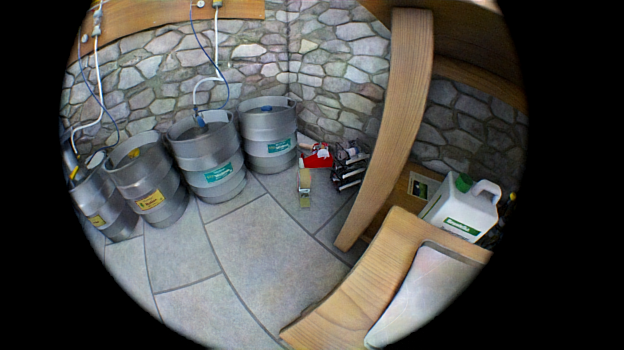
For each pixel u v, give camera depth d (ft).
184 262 1.011
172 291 0.532
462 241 0.277
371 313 0.196
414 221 0.581
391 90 0.634
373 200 0.892
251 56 3.153
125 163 1.149
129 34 1.106
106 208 0.634
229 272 1.087
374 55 2.127
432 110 1.607
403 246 0.466
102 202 0.595
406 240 0.491
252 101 3.291
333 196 2.305
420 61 0.467
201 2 1.782
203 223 1.691
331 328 0.171
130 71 1.418
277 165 2.801
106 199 0.694
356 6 1.968
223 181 2.021
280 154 2.716
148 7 1.148
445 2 0.214
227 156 2.021
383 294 0.267
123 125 1.540
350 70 2.603
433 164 1.722
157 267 0.732
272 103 3.488
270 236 1.660
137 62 1.476
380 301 0.238
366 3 0.517
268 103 3.485
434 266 0.265
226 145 1.988
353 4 1.989
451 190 0.579
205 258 1.180
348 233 1.206
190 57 2.242
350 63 2.549
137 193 1.045
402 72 0.558
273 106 3.210
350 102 2.837
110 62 0.998
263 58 3.379
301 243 1.566
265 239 1.611
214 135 1.770
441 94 1.422
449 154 1.455
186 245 1.263
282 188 2.518
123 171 0.891
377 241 0.545
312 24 2.861
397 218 0.641
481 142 0.930
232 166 2.142
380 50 2.008
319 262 1.294
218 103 3.002
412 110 0.572
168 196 1.514
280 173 2.884
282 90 4.112
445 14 0.292
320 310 0.266
